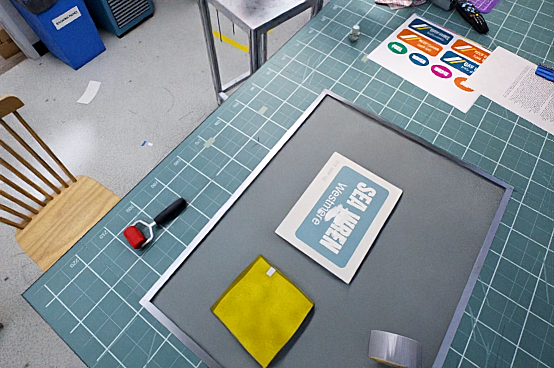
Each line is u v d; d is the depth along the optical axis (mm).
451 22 1323
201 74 2413
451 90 1140
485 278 826
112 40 2590
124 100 2284
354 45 1251
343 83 1153
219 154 1004
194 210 912
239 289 798
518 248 865
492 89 1143
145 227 887
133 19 2575
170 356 737
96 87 2334
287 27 2681
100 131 2151
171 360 733
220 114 1081
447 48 1246
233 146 1019
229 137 1036
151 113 2229
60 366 1497
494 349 749
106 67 2442
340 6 1370
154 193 937
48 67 2439
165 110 2242
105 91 2324
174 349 744
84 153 2066
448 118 1079
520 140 1037
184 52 2527
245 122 1065
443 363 734
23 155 2056
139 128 2165
